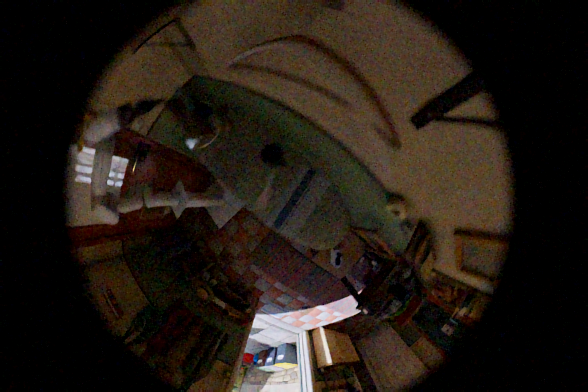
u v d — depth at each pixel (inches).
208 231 54.69
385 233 23.85
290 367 28.12
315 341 40.96
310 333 49.81
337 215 20.49
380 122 6.57
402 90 3.01
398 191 10.81
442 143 2.85
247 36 3.75
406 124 4.71
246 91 14.21
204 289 34.72
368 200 19.15
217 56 7.02
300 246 54.44
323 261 36.27
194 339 12.47
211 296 35.77
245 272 53.92
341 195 28.16
